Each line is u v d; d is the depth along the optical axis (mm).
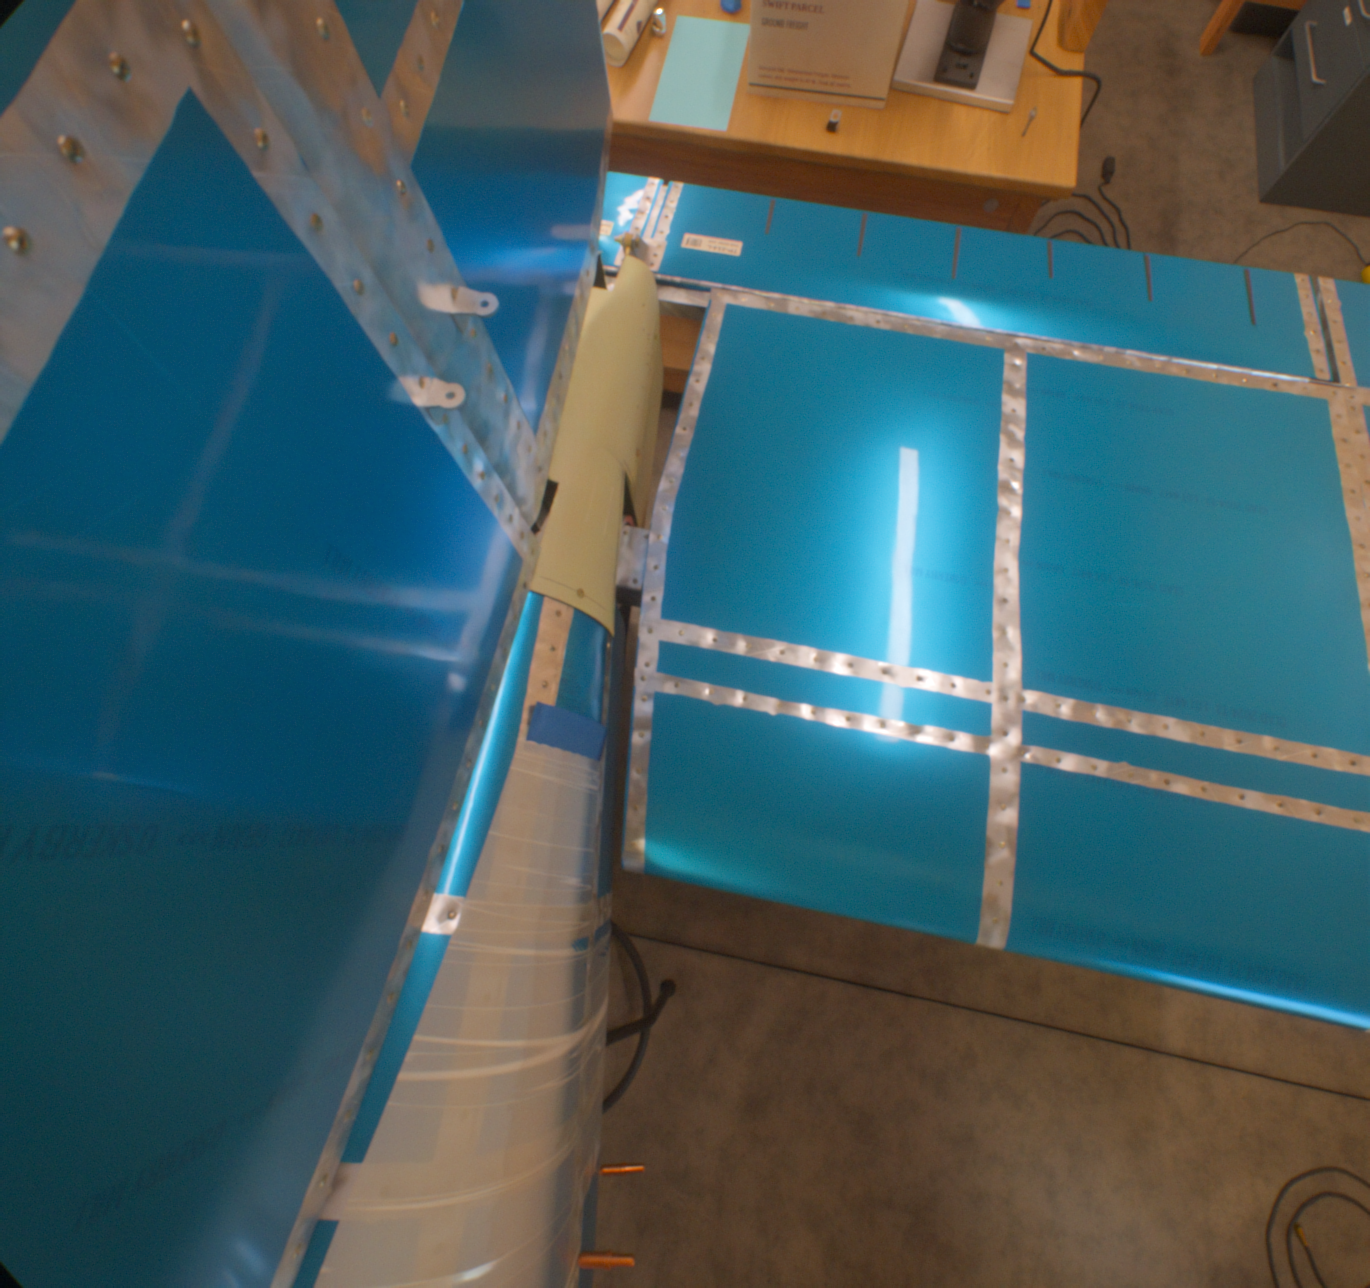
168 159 186
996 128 1100
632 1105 1479
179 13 183
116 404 180
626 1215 1421
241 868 253
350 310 269
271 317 229
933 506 690
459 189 348
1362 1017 575
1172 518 689
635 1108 1478
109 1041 210
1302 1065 1504
